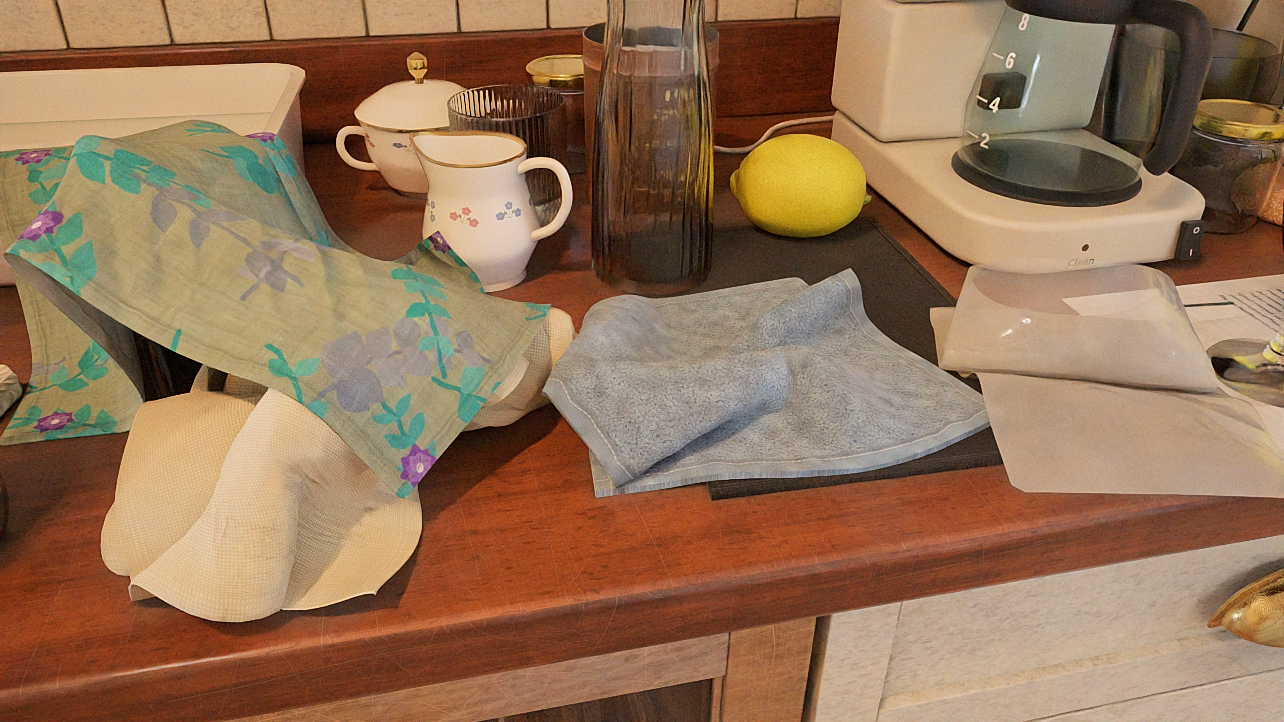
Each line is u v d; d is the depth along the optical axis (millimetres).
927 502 444
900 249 672
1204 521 457
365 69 832
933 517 435
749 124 919
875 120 739
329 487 401
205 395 416
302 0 802
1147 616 546
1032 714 558
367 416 394
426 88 723
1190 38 550
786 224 658
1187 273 652
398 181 736
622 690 461
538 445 479
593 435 440
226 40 805
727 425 478
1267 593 535
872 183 756
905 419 485
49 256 373
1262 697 611
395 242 682
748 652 467
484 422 461
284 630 375
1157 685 574
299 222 511
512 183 588
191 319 384
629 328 523
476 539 420
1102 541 447
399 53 831
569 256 665
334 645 372
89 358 529
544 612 388
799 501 444
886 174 731
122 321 375
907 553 420
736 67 908
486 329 443
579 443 481
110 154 404
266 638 371
